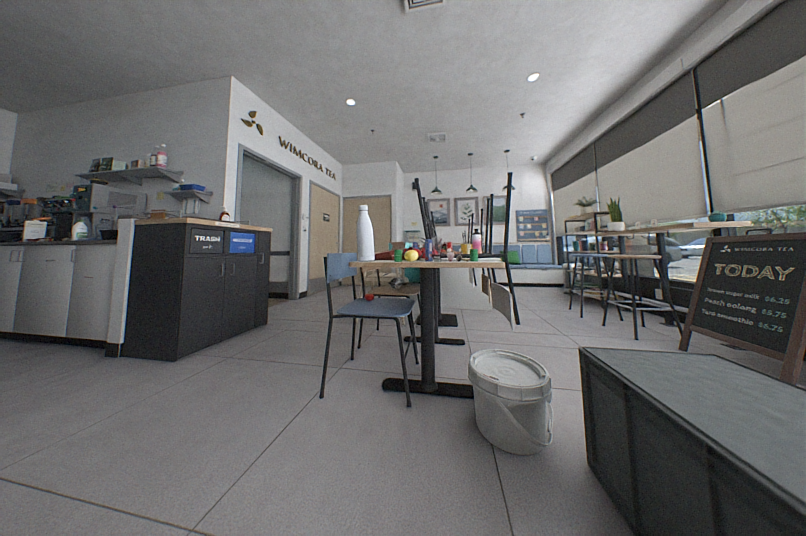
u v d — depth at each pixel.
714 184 1.842
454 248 5.035
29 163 2.905
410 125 3.390
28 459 0.777
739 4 1.655
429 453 0.789
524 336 1.851
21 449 0.817
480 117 3.200
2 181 2.813
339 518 0.599
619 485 0.615
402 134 3.650
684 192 2.076
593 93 2.725
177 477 0.711
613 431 0.632
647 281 2.522
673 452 0.463
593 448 0.711
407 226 5.344
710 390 0.532
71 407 1.038
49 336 1.796
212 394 1.125
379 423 0.928
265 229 2.188
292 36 1.976
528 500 0.638
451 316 2.381
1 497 0.656
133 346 1.531
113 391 1.156
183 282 1.507
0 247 1.887
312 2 1.707
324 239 4.140
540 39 2.021
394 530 0.572
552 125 3.419
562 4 1.734
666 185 2.246
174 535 0.565
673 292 2.234
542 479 0.696
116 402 1.070
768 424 0.428
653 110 2.372
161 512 0.615
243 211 3.693
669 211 2.220
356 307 1.230
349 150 4.214
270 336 1.893
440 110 3.033
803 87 1.377
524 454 0.777
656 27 1.920
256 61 2.232
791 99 1.426
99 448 0.819
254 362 1.449
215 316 1.707
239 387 1.182
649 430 0.518
